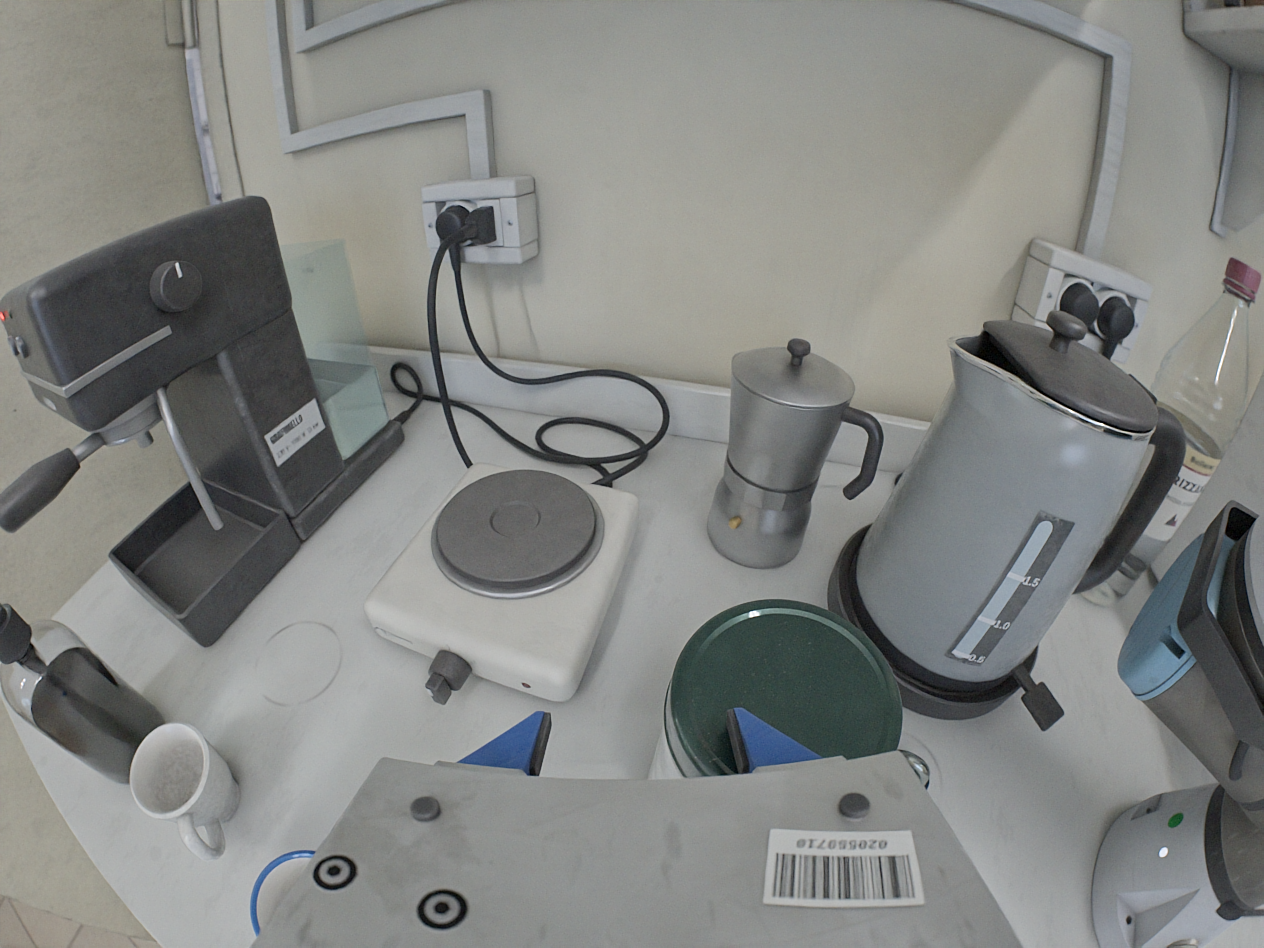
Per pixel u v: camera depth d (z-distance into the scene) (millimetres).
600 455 487
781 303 420
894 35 252
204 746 186
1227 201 151
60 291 157
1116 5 132
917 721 237
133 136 389
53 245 333
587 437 514
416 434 530
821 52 284
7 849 193
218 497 402
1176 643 95
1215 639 70
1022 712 219
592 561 308
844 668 147
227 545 372
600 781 83
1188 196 183
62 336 164
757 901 51
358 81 410
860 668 146
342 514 422
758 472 315
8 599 309
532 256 457
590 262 461
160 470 548
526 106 387
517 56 360
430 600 285
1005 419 179
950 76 252
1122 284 239
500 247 435
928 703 231
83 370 180
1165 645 97
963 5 211
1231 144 121
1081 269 253
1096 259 260
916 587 237
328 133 440
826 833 61
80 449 230
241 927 138
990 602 197
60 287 157
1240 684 53
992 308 342
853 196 343
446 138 427
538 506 339
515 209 407
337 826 67
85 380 182
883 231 349
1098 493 149
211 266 251
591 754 247
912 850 52
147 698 246
